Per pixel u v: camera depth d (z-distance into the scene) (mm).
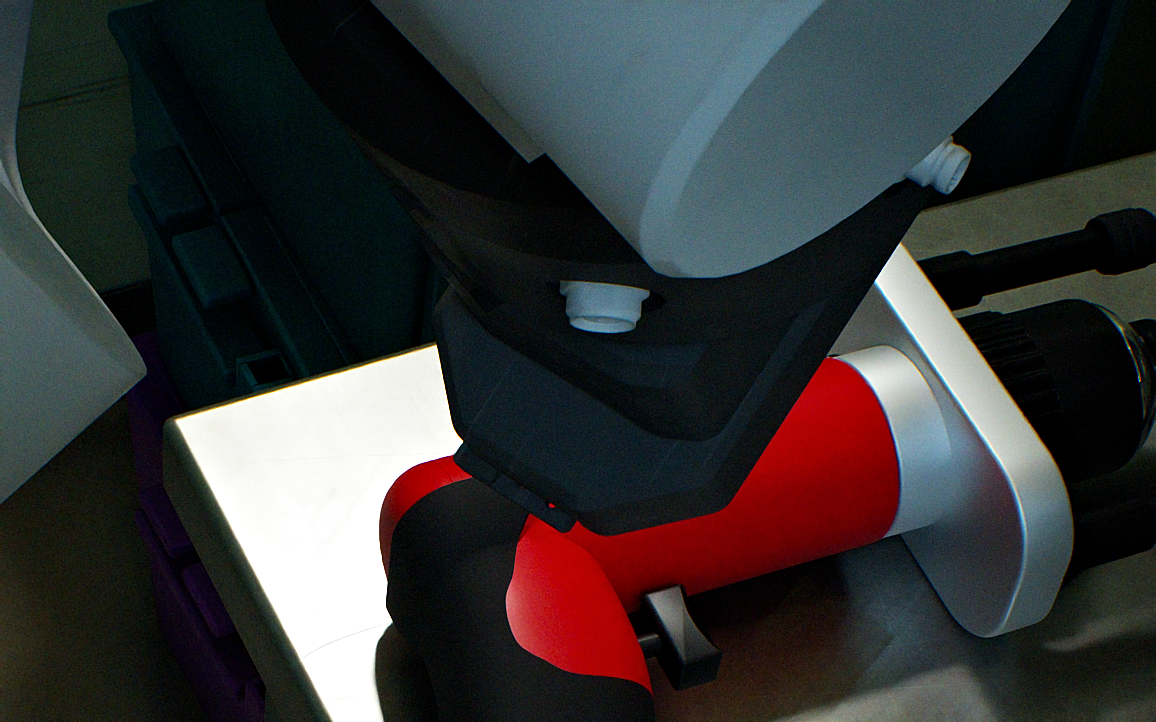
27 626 1661
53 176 1593
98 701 1632
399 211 1073
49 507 1716
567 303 368
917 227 817
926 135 288
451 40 271
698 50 242
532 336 423
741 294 370
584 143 259
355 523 736
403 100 329
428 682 707
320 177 1138
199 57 1243
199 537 753
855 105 265
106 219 1641
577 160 263
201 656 1575
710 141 248
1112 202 831
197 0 1212
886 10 249
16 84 320
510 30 258
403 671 708
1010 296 803
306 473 745
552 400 451
